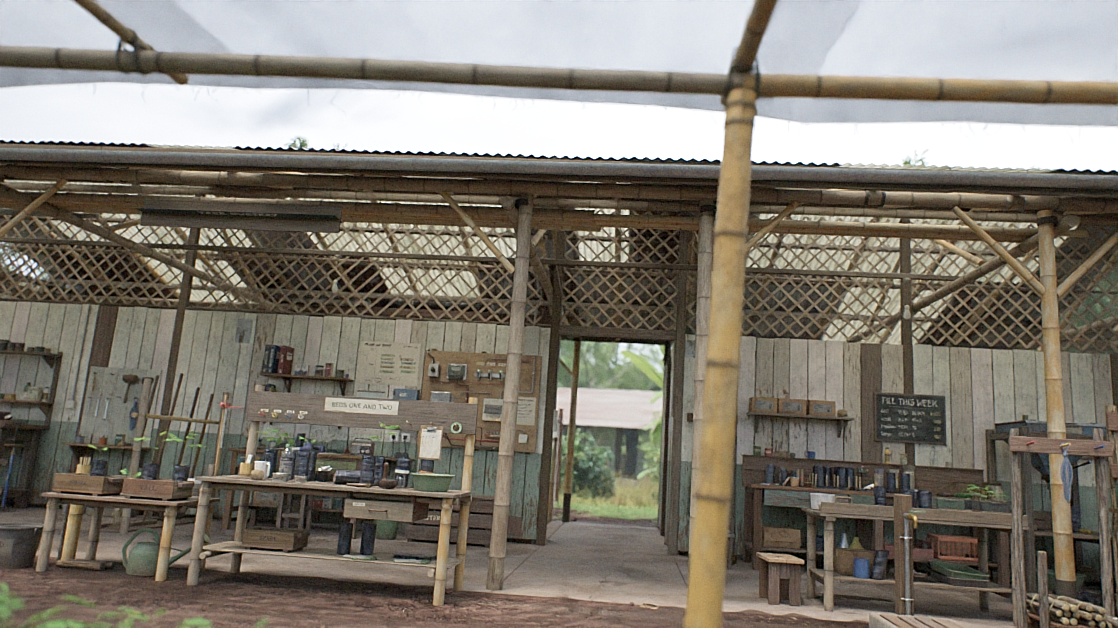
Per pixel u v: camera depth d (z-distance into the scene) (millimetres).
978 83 2472
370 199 8456
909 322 7743
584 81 2577
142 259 10397
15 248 8719
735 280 2403
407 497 4564
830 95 2535
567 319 10411
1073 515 6961
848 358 7725
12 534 4669
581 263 7216
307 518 7461
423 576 5333
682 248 8073
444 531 4450
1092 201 5135
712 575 2218
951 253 8783
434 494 4475
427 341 8108
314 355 8179
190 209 5624
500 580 5000
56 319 8494
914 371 7649
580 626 4067
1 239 7748
